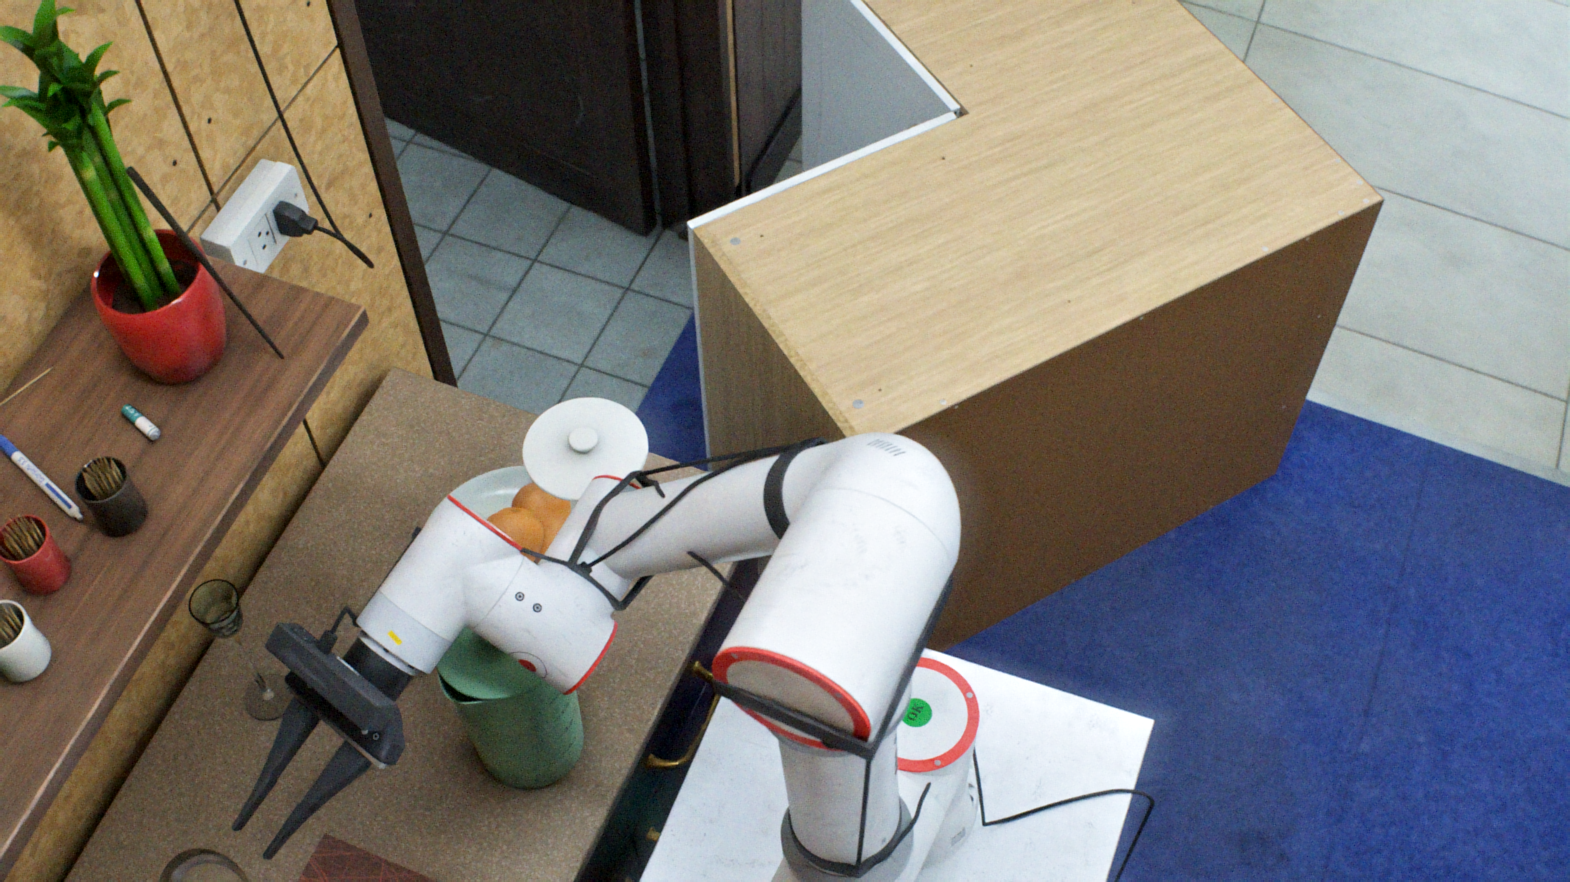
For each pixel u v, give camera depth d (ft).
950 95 8.126
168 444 4.474
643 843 6.509
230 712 5.896
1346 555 9.432
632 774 6.004
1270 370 8.550
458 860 5.596
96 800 5.735
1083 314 7.355
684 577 6.176
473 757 5.799
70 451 4.467
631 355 10.253
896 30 8.353
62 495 4.352
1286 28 11.827
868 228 7.633
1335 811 8.598
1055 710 5.765
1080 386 7.573
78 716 4.036
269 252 5.458
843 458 3.902
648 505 4.633
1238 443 9.075
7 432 4.506
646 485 4.968
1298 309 8.163
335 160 5.898
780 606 3.629
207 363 4.564
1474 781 8.668
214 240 5.250
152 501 4.375
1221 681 9.018
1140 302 7.390
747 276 7.488
